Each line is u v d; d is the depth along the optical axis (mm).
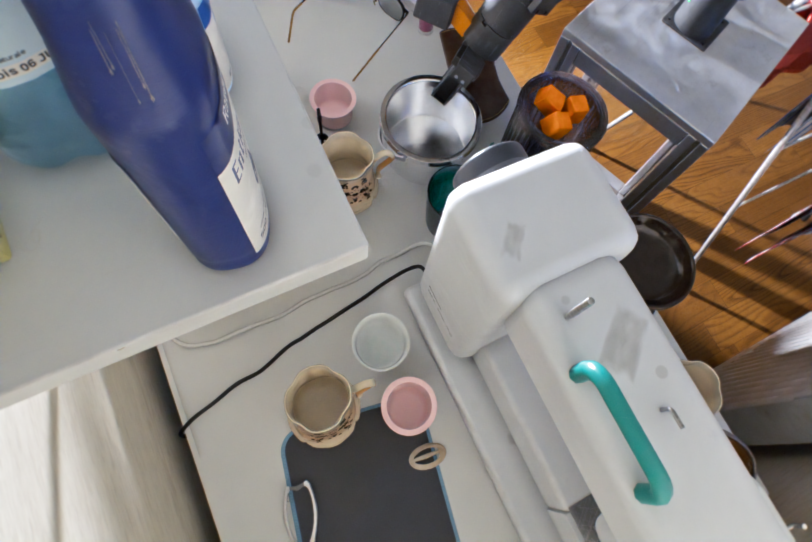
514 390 579
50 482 361
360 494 606
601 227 435
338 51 818
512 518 599
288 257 309
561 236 428
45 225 297
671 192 1725
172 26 164
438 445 632
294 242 313
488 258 418
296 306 667
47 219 299
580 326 403
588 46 859
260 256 307
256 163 327
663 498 337
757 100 1910
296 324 665
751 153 1823
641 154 1762
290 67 796
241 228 262
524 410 573
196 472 675
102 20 144
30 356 273
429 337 654
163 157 189
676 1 918
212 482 593
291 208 320
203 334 646
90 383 482
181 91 172
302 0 843
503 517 619
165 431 625
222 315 308
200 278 298
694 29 872
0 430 331
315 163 332
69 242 296
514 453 618
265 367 638
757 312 1613
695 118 834
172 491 570
